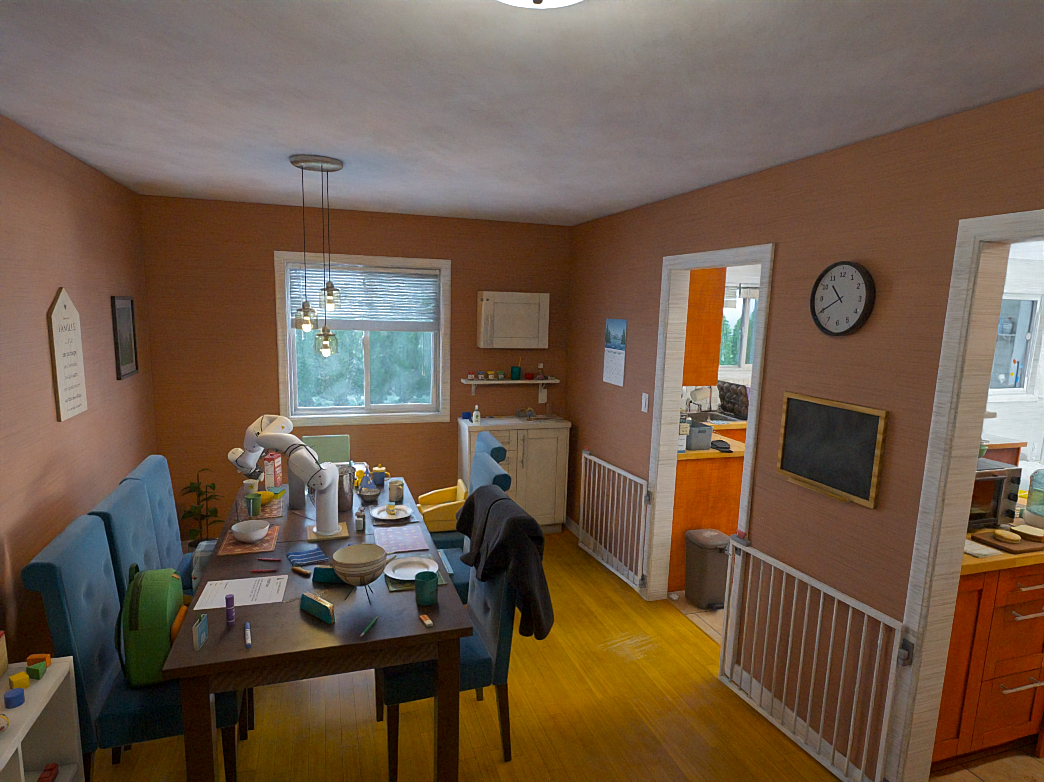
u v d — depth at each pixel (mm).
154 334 4024
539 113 2015
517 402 4893
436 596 2137
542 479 4686
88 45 1568
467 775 2344
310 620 2001
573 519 4911
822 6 1263
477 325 4662
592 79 1702
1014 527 2455
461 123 2152
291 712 2673
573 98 1861
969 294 1865
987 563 2216
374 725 2606
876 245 2184
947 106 1838
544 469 4678
